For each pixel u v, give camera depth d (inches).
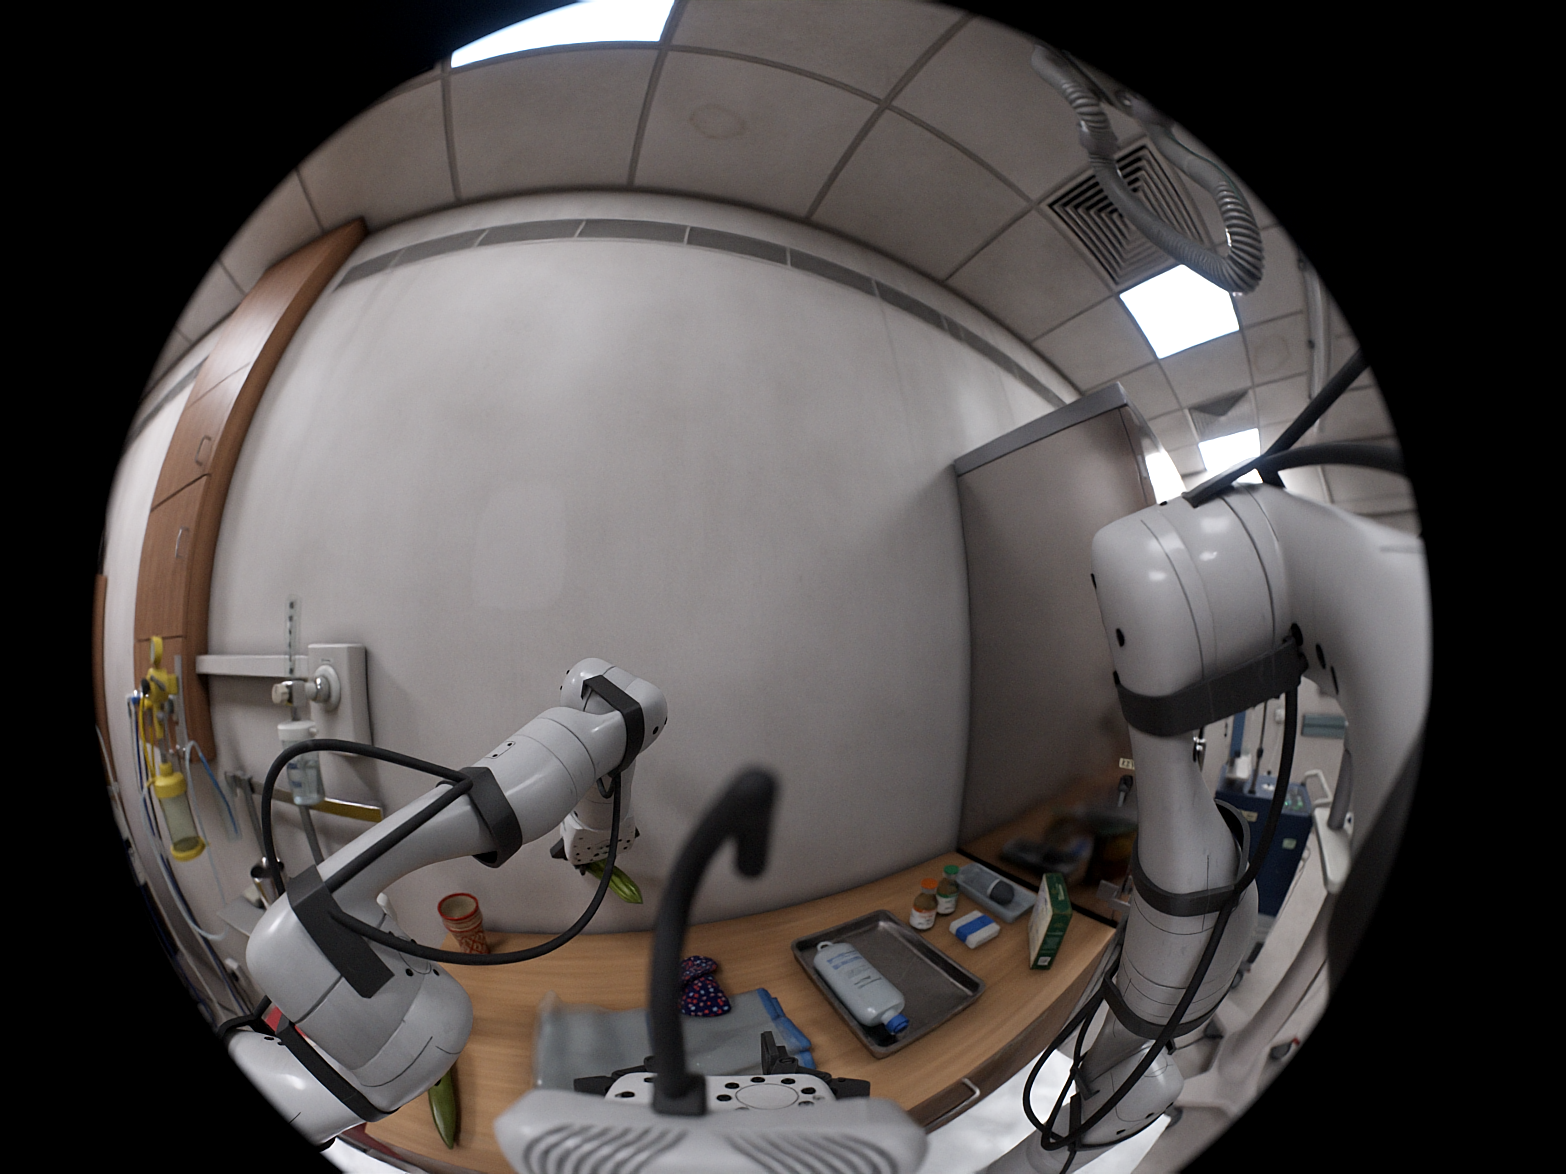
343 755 15.46
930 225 25.81
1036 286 30.43
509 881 19.84
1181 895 2.76
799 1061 11.60
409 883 16.67
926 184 18.99
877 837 29.85
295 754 3.26
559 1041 10.98
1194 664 2.93
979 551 31.68
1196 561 2.76
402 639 17.87
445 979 3.53
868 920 22.94
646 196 21.92
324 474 14.08
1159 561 3.27
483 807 6.22
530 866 20.51
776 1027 14.19
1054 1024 13.13
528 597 21.16
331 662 13.89
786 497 27.16
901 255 32.64
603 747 10.52
